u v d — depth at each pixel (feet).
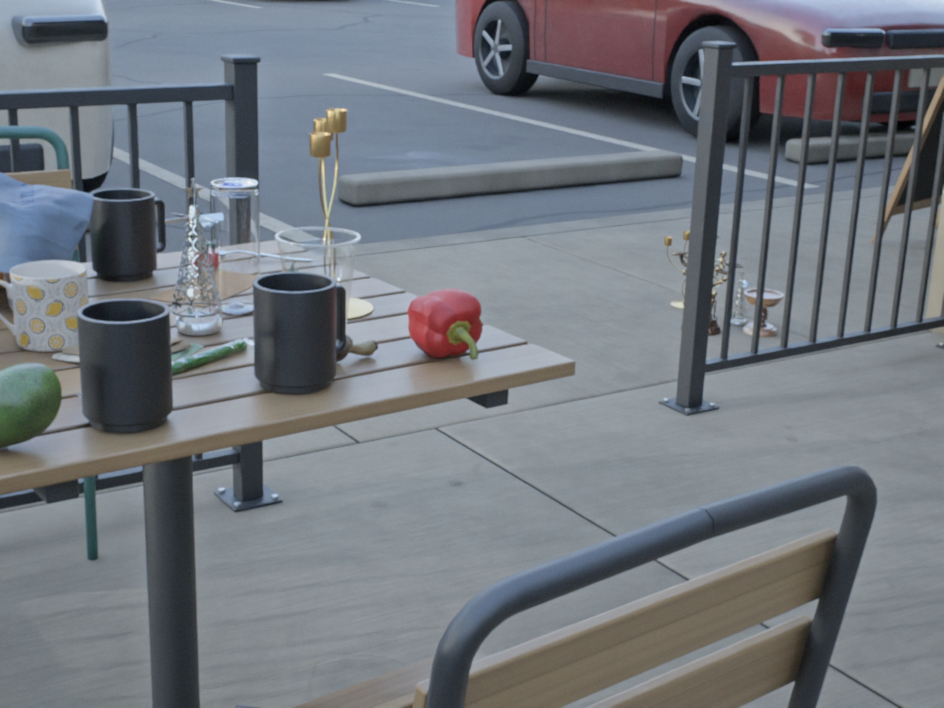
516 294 14.992
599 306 14.624
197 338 5.122
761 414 11.532
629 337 13.562
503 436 10.857
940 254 13.864
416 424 11.060
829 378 12.513
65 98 8.073
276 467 10.117
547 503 9.642
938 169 12.582
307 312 4.467
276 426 4.318
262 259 6.316
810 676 3.509
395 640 7.754
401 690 4.498
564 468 10.261
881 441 11.009
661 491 9.902
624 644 3.012
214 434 4.198
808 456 10.647
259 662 7.482
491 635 7.841
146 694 7.144
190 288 5.243
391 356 4.984
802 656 3.524
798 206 11.705
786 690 7.371
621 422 11.244
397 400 4.571
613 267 16.304
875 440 11.027
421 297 4.992
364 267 15.932
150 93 8.341
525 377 4.878
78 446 4.063
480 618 2.550
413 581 8.449
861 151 11.952
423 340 4.928
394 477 10.005
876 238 12.397
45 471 3.903
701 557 8.888
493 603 2.562
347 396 4.556
